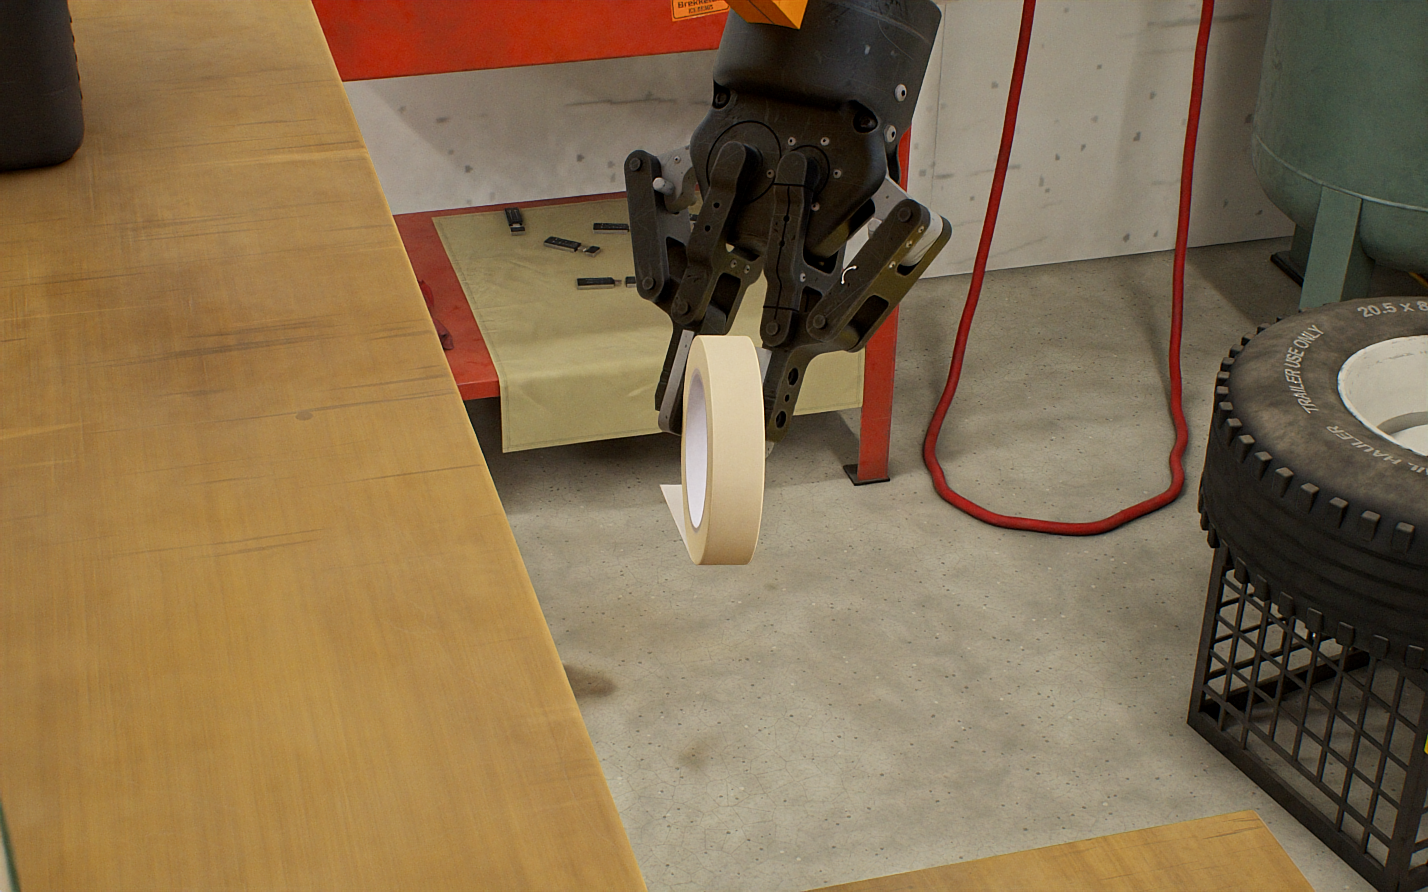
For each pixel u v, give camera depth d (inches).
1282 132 119.83
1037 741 97.12
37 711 12.59
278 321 16.76
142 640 13.19
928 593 106.92
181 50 21.68
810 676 101.01
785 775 94.87
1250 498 84.91
